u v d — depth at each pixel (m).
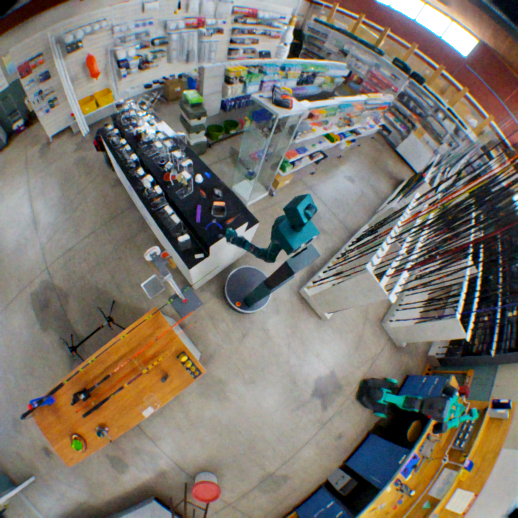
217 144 3.213
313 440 2.026
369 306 2.813
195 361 1.329
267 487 1.698
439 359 2.578
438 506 0.653
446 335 1.828
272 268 2.670
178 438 1.759
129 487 1.343
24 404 1.298
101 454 1.430
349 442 2.076
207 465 1.699
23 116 2.330
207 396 2.006
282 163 2.569
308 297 2.539
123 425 1.044
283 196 3.106
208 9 2.180
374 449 1.797
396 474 1.228
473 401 1.518
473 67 2.067
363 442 2.078
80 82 2.153
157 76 3.234
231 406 2.019
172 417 1.836
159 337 1.276
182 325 2.209
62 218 2.226
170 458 1.642
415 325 2.212
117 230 2.377
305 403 2.183
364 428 2.178
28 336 1.634
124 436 1.610
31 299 1.789
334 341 2.523
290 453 1.922
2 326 1.514
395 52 2.984
